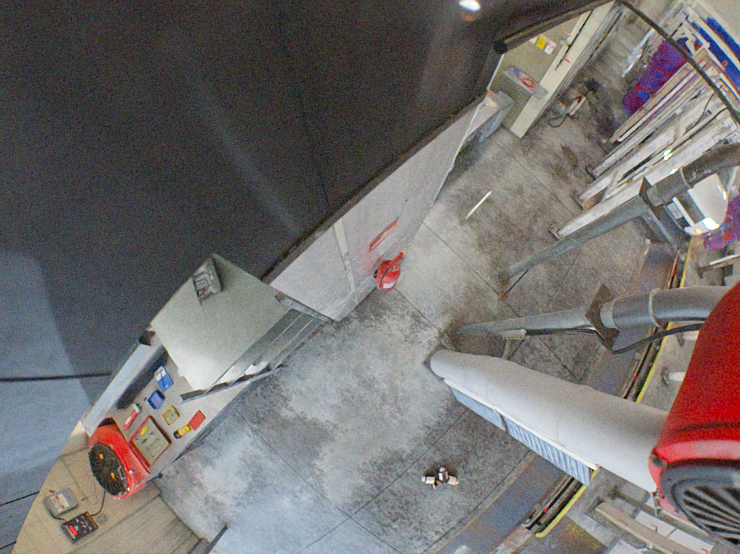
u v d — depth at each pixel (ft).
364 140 1.759
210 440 7.990
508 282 9.472
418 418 8.380
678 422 0.739
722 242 8.152
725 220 7.714
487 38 1.693
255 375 5.827
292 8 0.648
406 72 1.436
